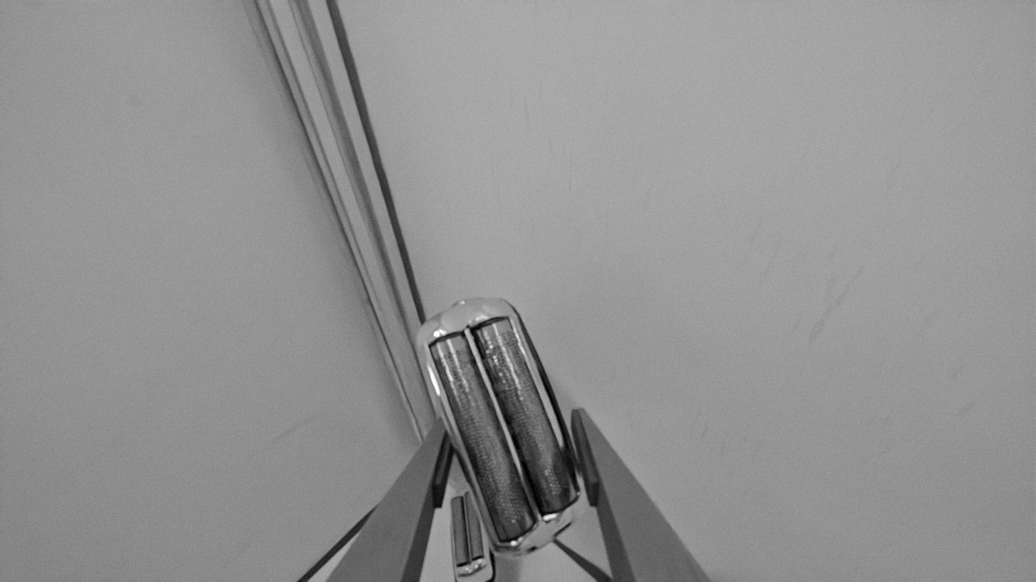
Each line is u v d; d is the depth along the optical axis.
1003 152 0.094
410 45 0.195
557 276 0.211
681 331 0.183
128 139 0.201
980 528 0.140
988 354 0.114
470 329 0.107
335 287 0.314
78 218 0.200
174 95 0.205
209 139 0.222
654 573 0.069
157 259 0.228
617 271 0.186
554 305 0.225
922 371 0.127
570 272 0.204
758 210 0.136
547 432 0.105
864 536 0.173
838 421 0.154
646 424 0.235
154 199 0.217
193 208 0.230
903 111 0.102
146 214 0.217
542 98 0.161
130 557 0.281
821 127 0.114
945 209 0.105
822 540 0.189
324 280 0.304
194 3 0.198
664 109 0.137
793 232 0.132
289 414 0.331
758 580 0.237
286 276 0.282
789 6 0.106
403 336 0.351
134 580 0.288
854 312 0.132
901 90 0.100
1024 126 0.091
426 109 0.210
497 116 0.180
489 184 0.207
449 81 0.188
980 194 0.100
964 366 0.119
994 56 0.089
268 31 0.212
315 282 0.300
